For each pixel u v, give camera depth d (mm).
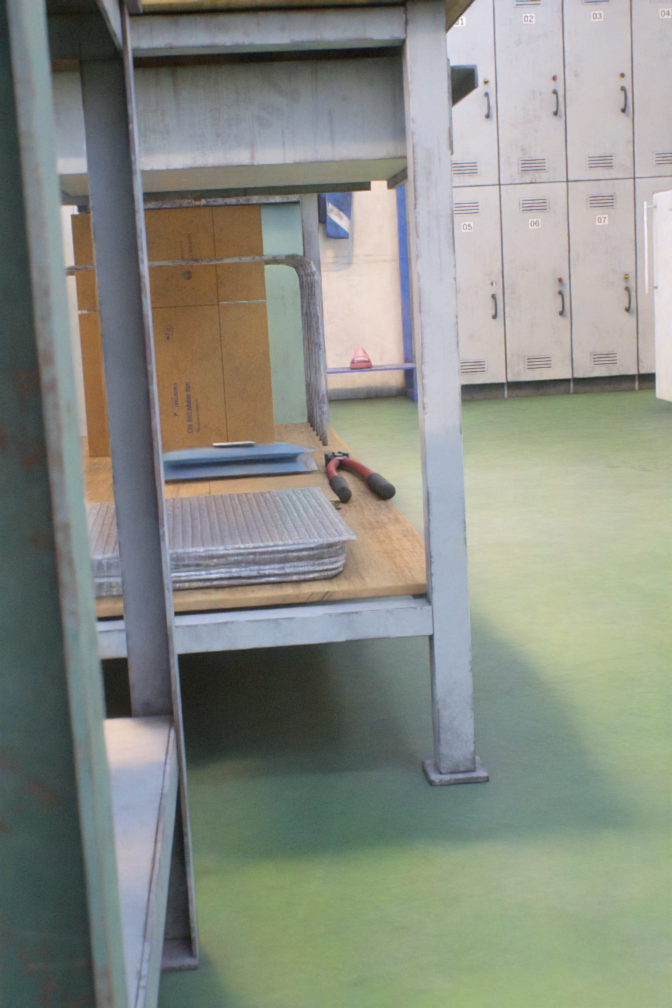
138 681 1088
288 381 3592
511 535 2821
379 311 6374
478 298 5920
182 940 1120
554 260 5924
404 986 1037
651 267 5966
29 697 380
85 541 367
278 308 3560
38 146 325
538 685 1779
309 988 1042
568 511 3069
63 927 391
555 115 5828
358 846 1300
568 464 3824
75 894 390
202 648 1410
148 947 704
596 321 5981
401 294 6297
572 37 5783
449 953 1084
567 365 6001
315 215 3217
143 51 1324
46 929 391
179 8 1306
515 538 2787
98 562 1483
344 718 1688
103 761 375
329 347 6380
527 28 5761
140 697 1090
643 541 2684
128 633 1082
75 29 1004
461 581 1423
